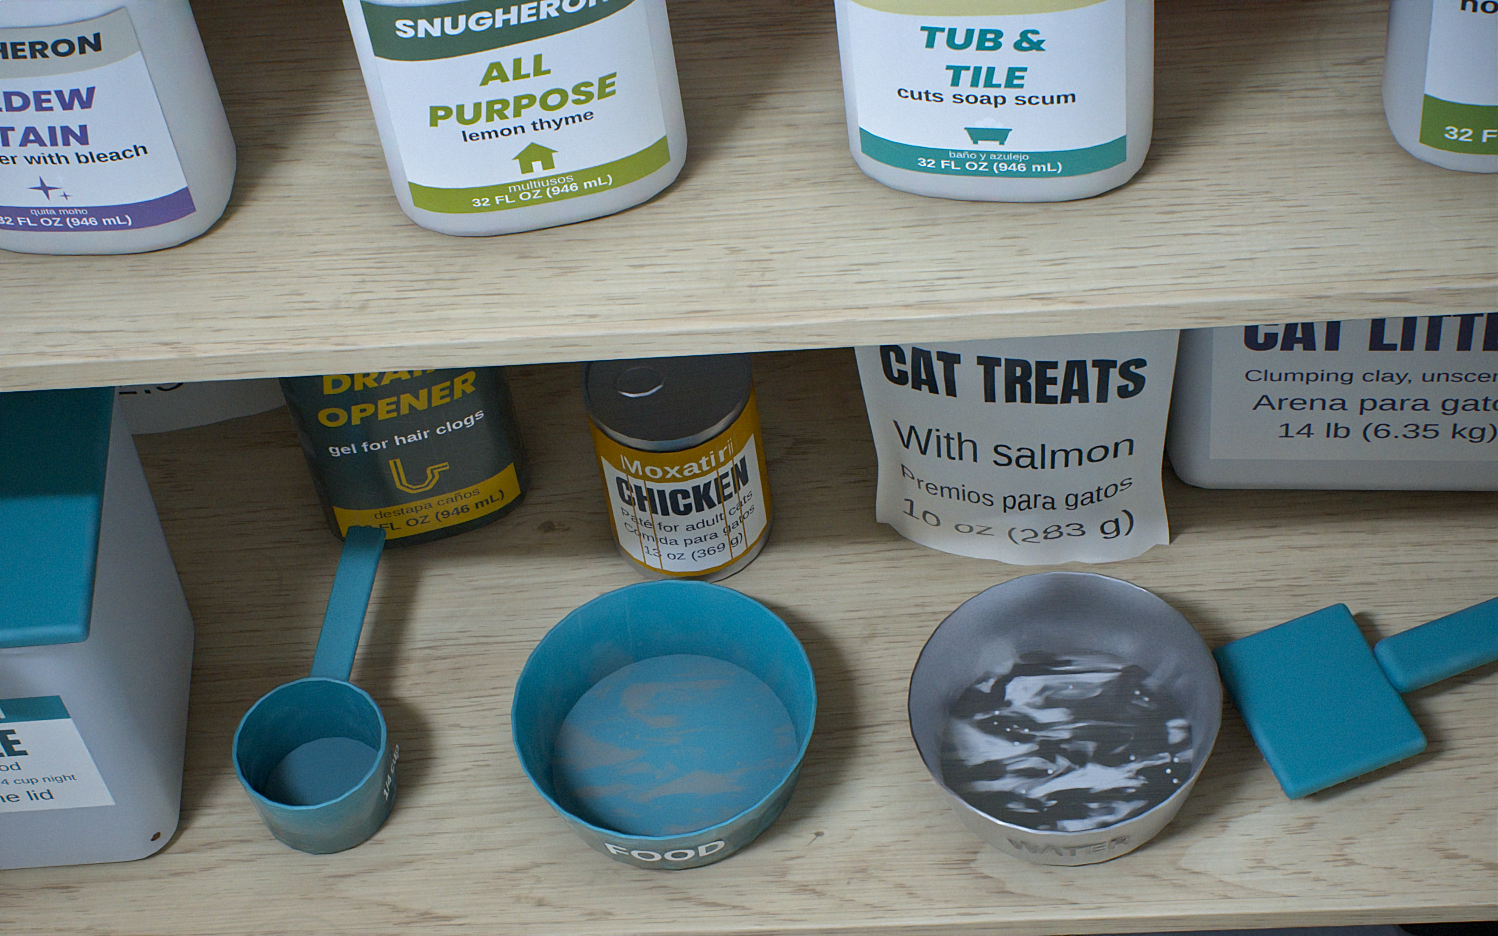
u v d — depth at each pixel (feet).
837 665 4.904
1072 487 4.784
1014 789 4.737
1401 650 4.689
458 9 3.396
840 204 3.663
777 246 3.640
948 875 4.688
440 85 3.485
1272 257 3.550
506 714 4.926
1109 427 4.694
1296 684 4.697
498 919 4.735
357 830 4.791
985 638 4.810
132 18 3.457
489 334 3.620
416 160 3.591
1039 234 3.606
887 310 3.573
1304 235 3.562
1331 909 4.589
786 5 3.838
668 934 4.697
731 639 4.878
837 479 5.091
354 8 3.433
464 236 3.702
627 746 4.854
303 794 4.878
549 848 4.790
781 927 4.675
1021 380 4.636
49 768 4.616
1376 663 4.705
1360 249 3.542
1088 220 3.608
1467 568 4.867
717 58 3.805
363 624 5.046
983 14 3.389
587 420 5.211
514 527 5.113
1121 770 4.734
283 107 3.843
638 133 3.593
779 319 3.583
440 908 4.756
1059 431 4.698
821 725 4.850
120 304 3.706
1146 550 4.950
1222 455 4.879
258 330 3.662
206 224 3.725
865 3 3.423
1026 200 3.617
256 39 3.909
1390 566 4.885
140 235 3.706
